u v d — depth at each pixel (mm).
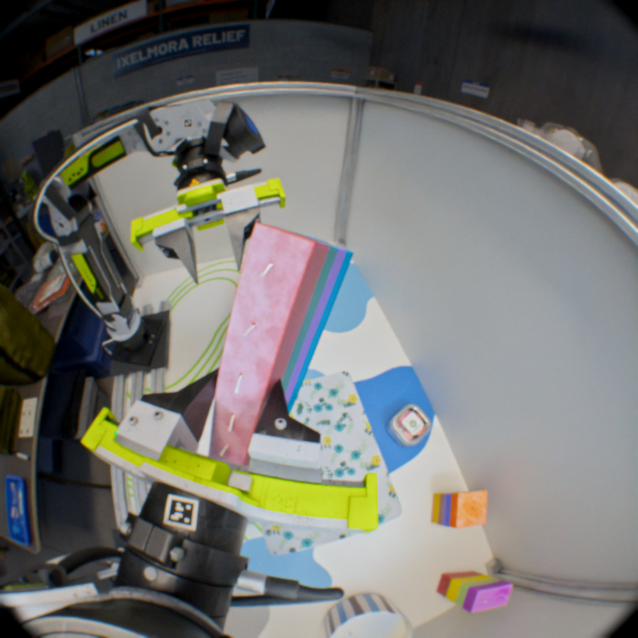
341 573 297
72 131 2450
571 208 163
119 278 406
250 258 138
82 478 832
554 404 221
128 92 2558
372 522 88
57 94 1536
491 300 328
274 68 3342
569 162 129
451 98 2295
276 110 488
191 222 234
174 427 113
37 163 1455
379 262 670
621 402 119
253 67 3196
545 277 225
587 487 137
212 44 2481
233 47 2687
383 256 641
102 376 1286
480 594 162
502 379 321
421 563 301
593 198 118
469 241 346
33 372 500
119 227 565
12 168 1783
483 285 339
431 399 535
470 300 374
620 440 109
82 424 829
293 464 114
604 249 135
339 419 511
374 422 511
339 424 504
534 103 1256
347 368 594
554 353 223
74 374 933
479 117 213
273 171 634
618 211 97
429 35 1877
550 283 219
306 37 2854
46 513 541
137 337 493
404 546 332
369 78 3302
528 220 229
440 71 2175
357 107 511
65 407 796
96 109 2436
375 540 344
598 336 157
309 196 738
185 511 71
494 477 328
